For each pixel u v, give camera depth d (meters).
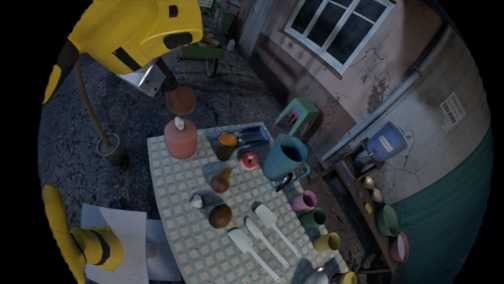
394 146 0.990
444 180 0.805
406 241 1.027
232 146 0.537
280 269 0.440
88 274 0.153
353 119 1.511
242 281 0.374
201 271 0.347
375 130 1.335
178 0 0.098
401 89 0.974
